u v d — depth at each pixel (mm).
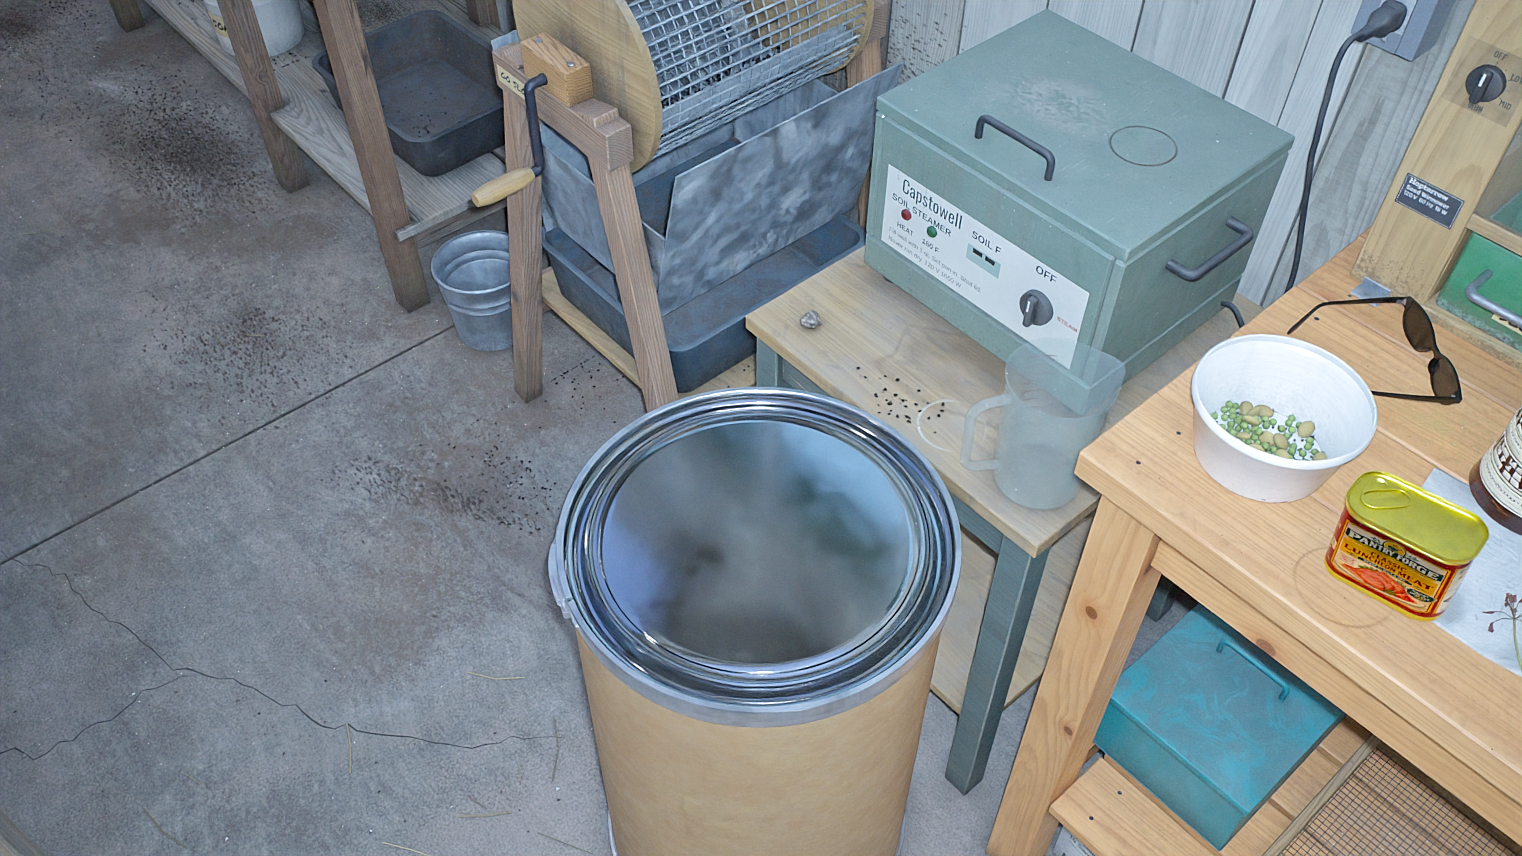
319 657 1982
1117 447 1155
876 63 1881
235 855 1768
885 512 1352
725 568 1301
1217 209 1378
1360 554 1022
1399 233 1247
